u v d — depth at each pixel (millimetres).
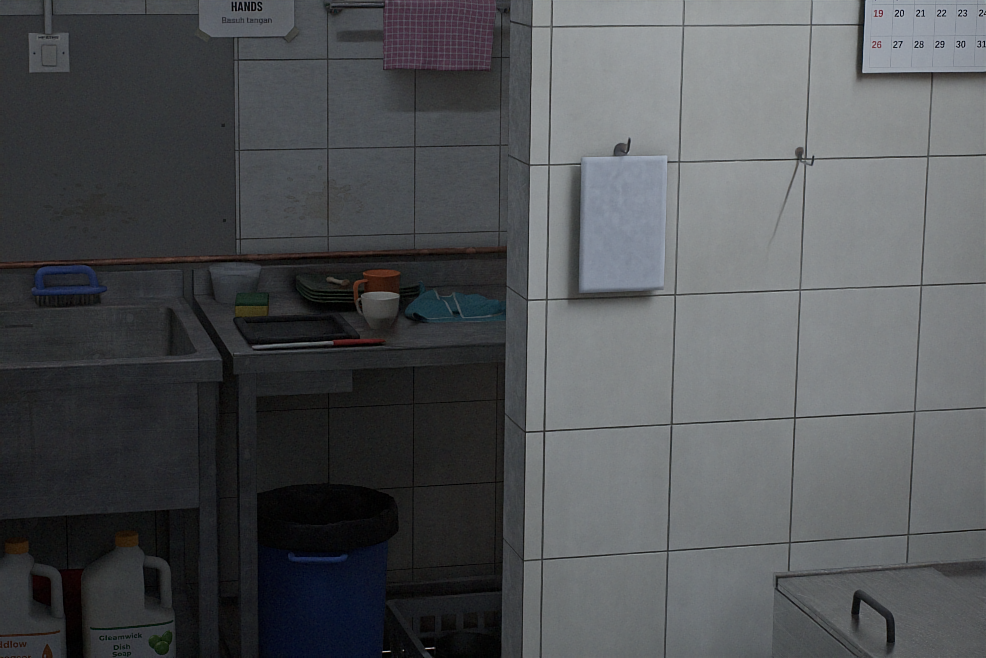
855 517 3459
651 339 3315
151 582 5067
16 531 4965
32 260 4854
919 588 3242
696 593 3417
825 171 3330
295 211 4978
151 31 4819
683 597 3413
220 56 4867
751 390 3372
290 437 5080
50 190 4833
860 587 3243
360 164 4994
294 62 4911
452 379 5150
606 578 3374
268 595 4598
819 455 3422
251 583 4446
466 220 5081
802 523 3438
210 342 4447
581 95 3212
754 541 3424
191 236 4930
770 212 3322
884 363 3419
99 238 4880
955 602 3181
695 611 3423
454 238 5083
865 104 3325
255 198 4950
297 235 4990
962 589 3239
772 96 3285
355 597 4580
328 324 4687
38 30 4759
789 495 3423
